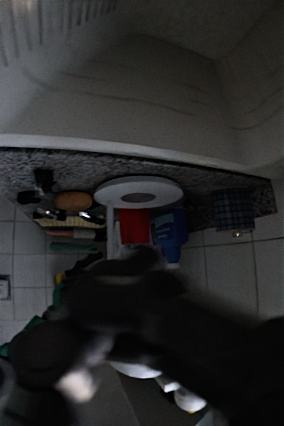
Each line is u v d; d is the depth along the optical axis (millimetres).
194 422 492
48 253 1075
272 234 379
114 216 665
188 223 676
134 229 501
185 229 589
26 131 197
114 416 954
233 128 322
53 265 1070
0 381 216
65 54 220
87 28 220
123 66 268
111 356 56
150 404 615
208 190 420
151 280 51
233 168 303
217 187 401
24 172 275
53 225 767
